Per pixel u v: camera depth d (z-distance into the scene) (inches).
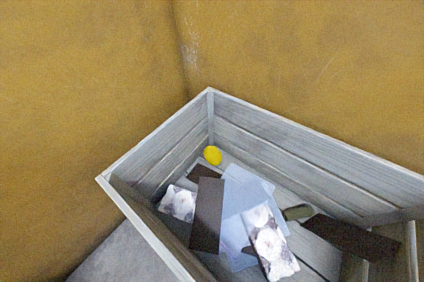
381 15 7.79
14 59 9.35
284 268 12.92
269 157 17.01
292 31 10.56
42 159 13.04
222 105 16.20
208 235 14.16
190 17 15.03
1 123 10.20
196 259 12.93
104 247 24.91
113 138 17.53
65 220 17.77
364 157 10.48
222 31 13.83
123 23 12.90
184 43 17.76
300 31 10.28
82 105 13.45
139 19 13.71
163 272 22.73
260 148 16.96
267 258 13.28
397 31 7.79
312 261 14.63
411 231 10.62
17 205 13.23
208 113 18.04
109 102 15.18
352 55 9.41
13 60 9.34
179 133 15.10
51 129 12.52
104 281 22.35
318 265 14.43
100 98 14.34
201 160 21.95
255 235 14.23
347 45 9.27
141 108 18.59
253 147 17.64
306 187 16.41
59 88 11.67
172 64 19.07
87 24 11.18
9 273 15.58
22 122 10.97
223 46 14.74
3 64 9.13
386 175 10.34
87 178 17.38
